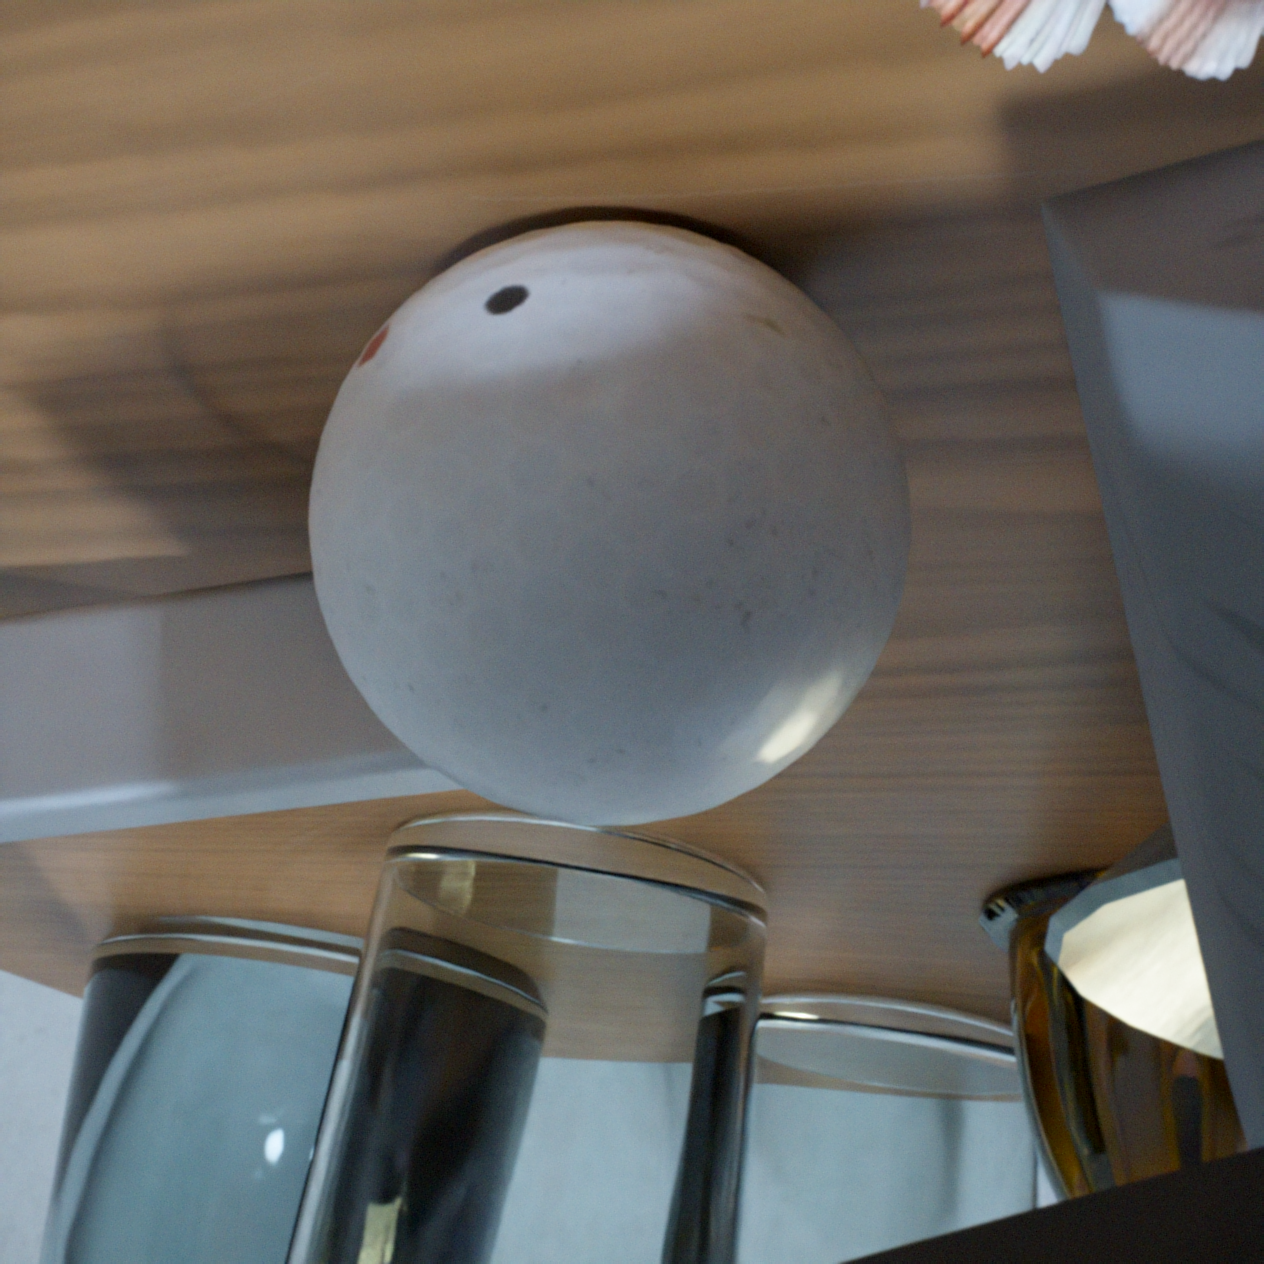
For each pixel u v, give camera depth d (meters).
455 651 0.145
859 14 0.136
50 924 0.476
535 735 0.146
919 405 0.184
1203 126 0.141
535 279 0.147
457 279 0.152
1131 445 0.091
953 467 0.194
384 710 0.154
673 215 0.162
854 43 0.139
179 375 0.202
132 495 0.231
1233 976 0.109
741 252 0.156
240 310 0.187
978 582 0.217
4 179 0.173
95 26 0.151
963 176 0.151
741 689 0.145
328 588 0.153
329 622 0.156
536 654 0.143
